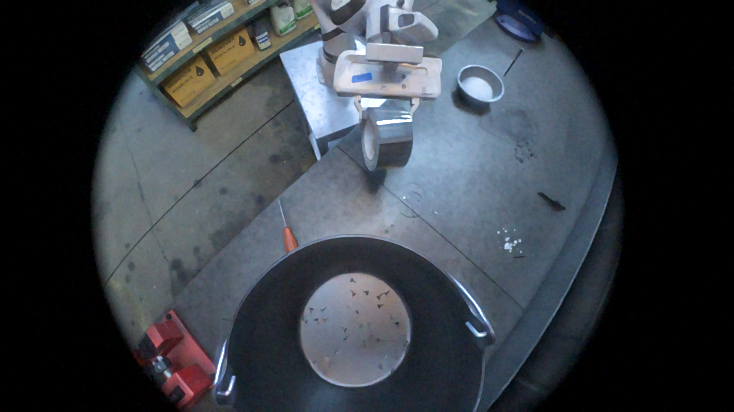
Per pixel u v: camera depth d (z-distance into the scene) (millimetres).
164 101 1319
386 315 488
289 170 1566
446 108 639
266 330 364
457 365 316
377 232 542
